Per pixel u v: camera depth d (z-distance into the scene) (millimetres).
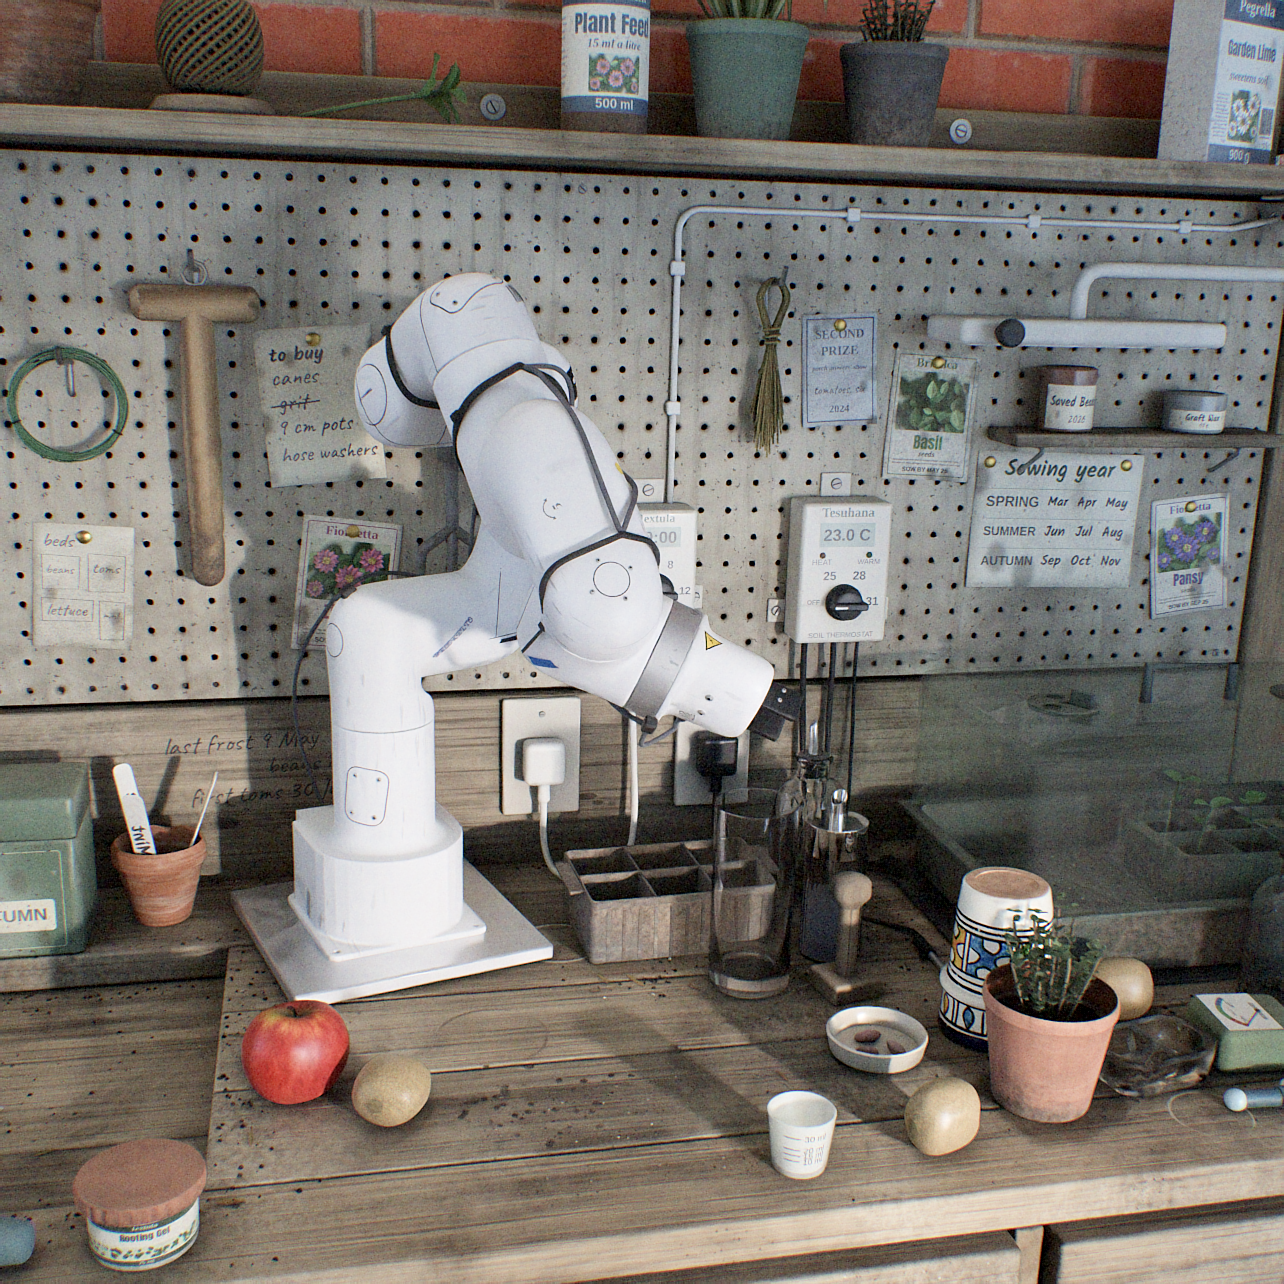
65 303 1194
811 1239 898
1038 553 1440
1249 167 1257
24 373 1176
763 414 1312
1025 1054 980
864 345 1348
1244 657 1513
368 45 1233
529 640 944
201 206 1198
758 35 1164
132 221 1190
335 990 1118
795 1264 931
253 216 1208
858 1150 959
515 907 1296
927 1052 1080
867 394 1359
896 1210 907
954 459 1394
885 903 1327
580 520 899
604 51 1155
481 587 1198
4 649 1253
